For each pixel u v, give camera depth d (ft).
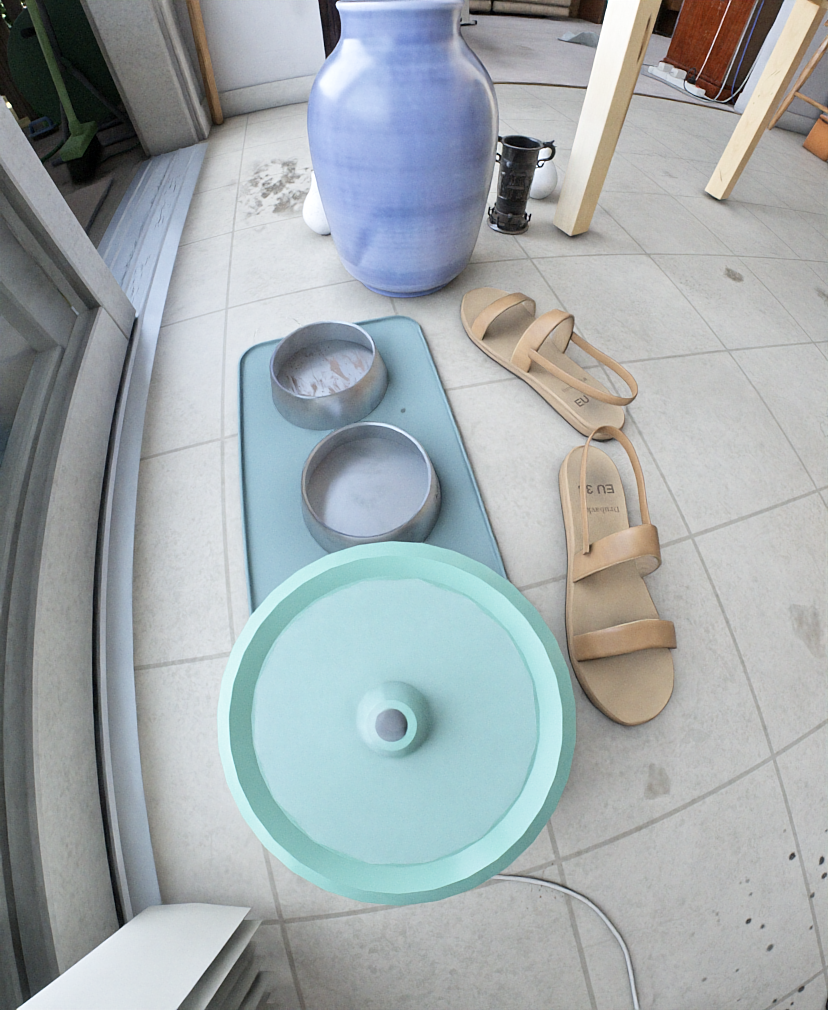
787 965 0.590
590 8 7.499
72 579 1.007
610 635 0.908
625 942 0.693
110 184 2.474
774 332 1.597
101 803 0.849
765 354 1.525
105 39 1.769
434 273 1.453
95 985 0.389
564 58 4.333
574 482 1.181
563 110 2.948
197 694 1.002
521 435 1.334
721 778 0.856
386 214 1.181
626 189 2.179
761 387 1.437
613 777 0.889
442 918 0.756
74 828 0.713
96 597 1.107
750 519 1.183
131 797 0.868
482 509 1.194
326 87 0.908
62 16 1.950
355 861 0.541
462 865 0.526
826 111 2.708
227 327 1.604
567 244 1.838
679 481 1.250
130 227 2.095
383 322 1.561
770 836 0.766
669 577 1.113
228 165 2.432
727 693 0.955
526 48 4.603
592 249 1.825
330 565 0.740
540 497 1.236
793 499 1.209
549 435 1.333
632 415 1.367
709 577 1.106
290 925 0.746
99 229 2.157
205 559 1.170
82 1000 0.349
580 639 0.973
